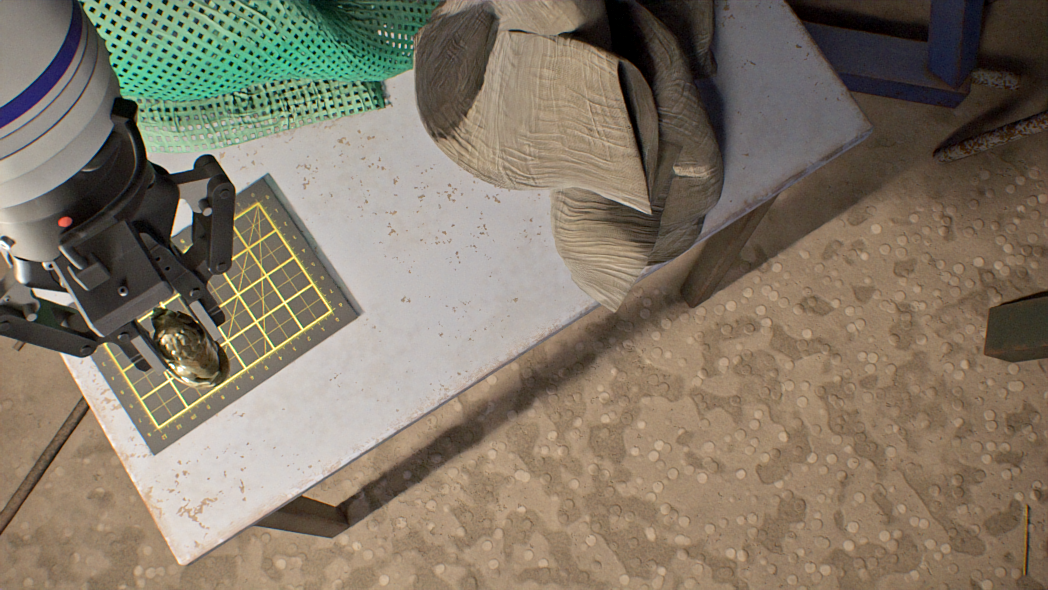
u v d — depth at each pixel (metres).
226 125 1.065
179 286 0.702
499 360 1.043
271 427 1.034
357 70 0.993
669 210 1.024
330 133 1.078
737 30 1.093
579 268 1.007
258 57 1.021
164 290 0.586
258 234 1.060
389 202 1.067
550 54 0.972
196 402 1.035
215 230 0.690
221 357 0.777
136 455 1.031
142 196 0.633
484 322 1.049
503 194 1.068
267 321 1.047
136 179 0.564
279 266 1.055
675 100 0.989
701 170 1.020
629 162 0.980
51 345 0.682
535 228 1.063
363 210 1.066
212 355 0.759
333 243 1.061
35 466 1.733
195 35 0.923
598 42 0.979
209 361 0.757
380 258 1.059
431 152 1.075
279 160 1.074
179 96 0.973
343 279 1.056
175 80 0.949
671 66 0.979
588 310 1.054
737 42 1.091
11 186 0.568
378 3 0.994
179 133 1.059
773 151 1.074
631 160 0.979
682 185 1.022
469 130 1.053
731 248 1.448
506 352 1.044
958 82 1.758
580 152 0.986
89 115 0.571
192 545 1.018
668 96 0.986
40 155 0.560
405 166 1.073
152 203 0.659
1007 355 1.729
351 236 1.062
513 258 1.058
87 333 0.697
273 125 1.071
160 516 1.022
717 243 1.475
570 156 0.992
